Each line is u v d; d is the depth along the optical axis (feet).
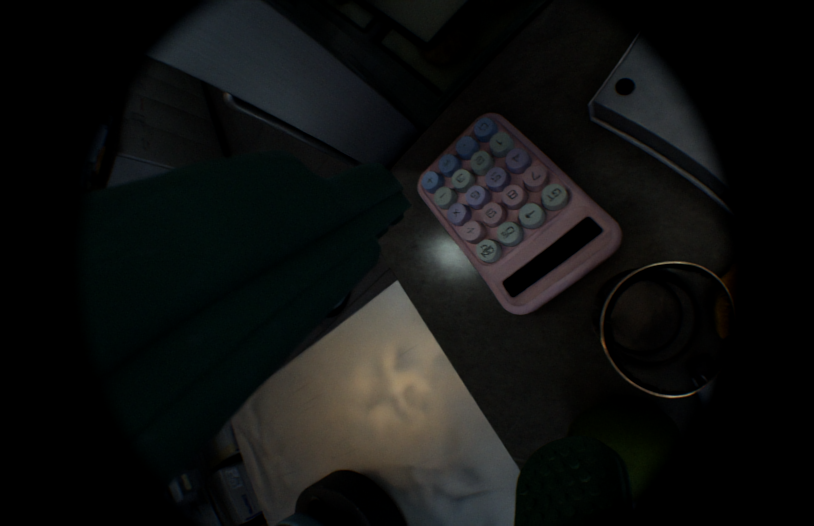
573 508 0.188
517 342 0.738
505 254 0.723
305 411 1.360
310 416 1.340
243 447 1.642
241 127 7.679
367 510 0.983
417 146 0.947
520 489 0.232
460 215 0.765
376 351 1.164
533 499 0.217
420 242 0.913
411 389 1.066
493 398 0.757
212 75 0.534
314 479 1.303
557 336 0.689
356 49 2.239
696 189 0.548
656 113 0.519
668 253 0.576
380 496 1.062
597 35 0.667
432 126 0.922
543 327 0.708
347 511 0.998
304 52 0.596
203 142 7.065
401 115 0.884
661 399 0.556
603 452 0.210
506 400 0.739
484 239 0.755
